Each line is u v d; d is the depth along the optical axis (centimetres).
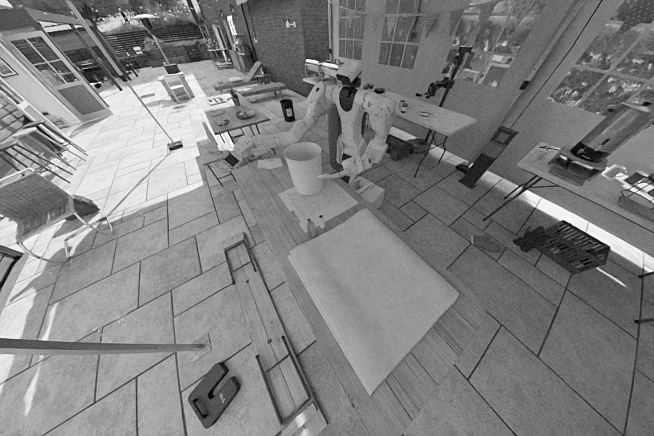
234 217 197.5
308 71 447.8
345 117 102.9
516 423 91.3
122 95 621.8
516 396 99.0
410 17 216.5
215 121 195.8
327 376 107.8
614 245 169.1
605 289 139.5
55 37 618.1
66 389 97.3
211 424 88.9
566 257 148.7
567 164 136.5
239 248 167.1
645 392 94.7
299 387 102.4
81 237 178.2
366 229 90.7
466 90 213.8
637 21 101.0
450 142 261.1
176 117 422.5
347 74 80.9
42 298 134.0
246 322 125.5
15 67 315.8
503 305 134.2
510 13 152.0
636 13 99.8
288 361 110.8
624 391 96.1
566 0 124.0
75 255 163.2
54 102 384.7
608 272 149.7
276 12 424.0
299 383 103.6
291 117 376.2
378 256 81.6
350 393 52.2
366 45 295.9
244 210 204.1
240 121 199.3
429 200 214.4
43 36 313.7
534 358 111.0
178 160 281.8
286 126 366.9
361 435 90.7
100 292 139.7
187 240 176.2
